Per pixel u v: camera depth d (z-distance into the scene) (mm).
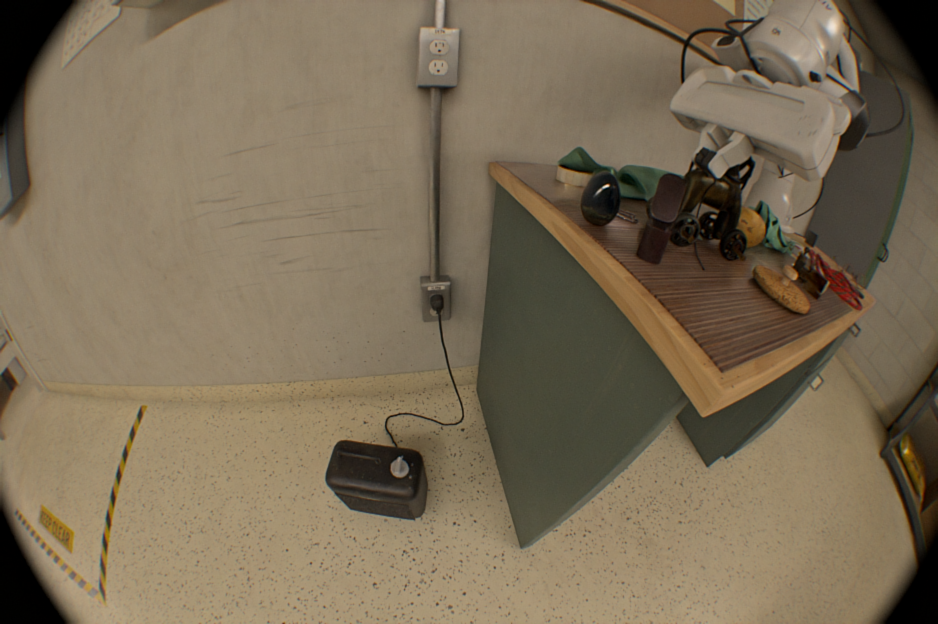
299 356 821
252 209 533
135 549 333
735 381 150
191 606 305
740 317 203
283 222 574
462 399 1010
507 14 396
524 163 590
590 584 546
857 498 440
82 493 323
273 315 713
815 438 779
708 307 210
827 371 1125
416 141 541
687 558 556
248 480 677
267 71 366
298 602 447
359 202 595
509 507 718
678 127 596
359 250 665
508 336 627
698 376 164
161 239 483
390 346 872
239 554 496
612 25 418
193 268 562
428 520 686
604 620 461
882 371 765
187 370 746
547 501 464
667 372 210
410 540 638
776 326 197
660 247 247
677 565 547
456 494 751
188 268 556
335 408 933
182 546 437
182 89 307
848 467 589
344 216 606
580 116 560
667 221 226
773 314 213
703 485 735
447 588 546
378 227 641
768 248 394
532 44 445
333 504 684
